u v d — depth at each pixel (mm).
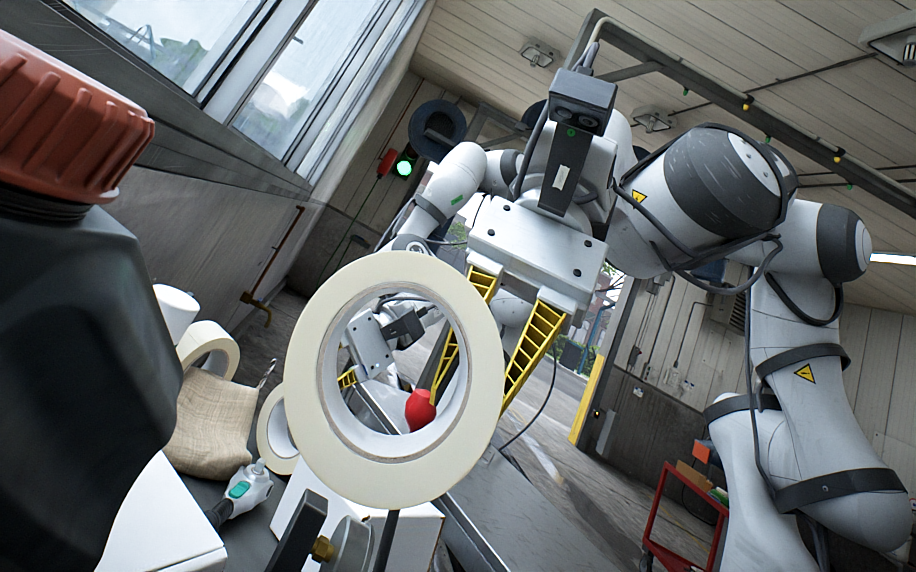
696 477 3650
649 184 442
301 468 593
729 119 4427
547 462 5142
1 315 110
